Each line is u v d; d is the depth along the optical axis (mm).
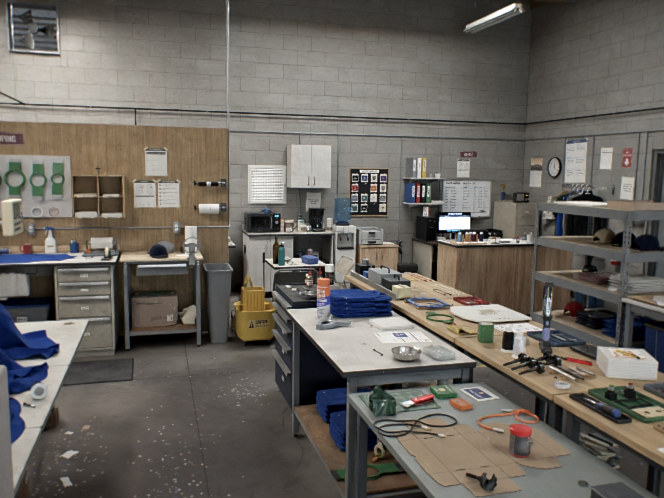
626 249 4526
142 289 6506
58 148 6111
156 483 3483
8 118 7871
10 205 3977
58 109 8014
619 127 7908
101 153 6225
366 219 9367
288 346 4265
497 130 9777
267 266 8425
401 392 2779
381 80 9150
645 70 7470
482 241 7121
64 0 7873
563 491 1940
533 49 9659
